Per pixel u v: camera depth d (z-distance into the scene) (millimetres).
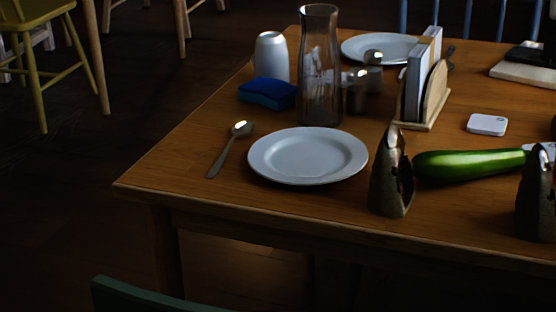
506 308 1660
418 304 1946
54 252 2226
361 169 1115
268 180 1097
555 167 1052
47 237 2299
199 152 1186
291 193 1062
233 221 1106
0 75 3411
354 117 1279
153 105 3173
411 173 1034
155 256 1188
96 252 2217
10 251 2239
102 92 3040
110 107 3174
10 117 3124
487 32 3842
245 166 1139
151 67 3581
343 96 1361
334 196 1049
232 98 1374
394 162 975
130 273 2117
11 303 2016
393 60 1474
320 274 2078
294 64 1516
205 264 2142
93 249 2232
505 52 1531
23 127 3030
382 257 1034
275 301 1981
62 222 2373
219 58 3652
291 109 1319
